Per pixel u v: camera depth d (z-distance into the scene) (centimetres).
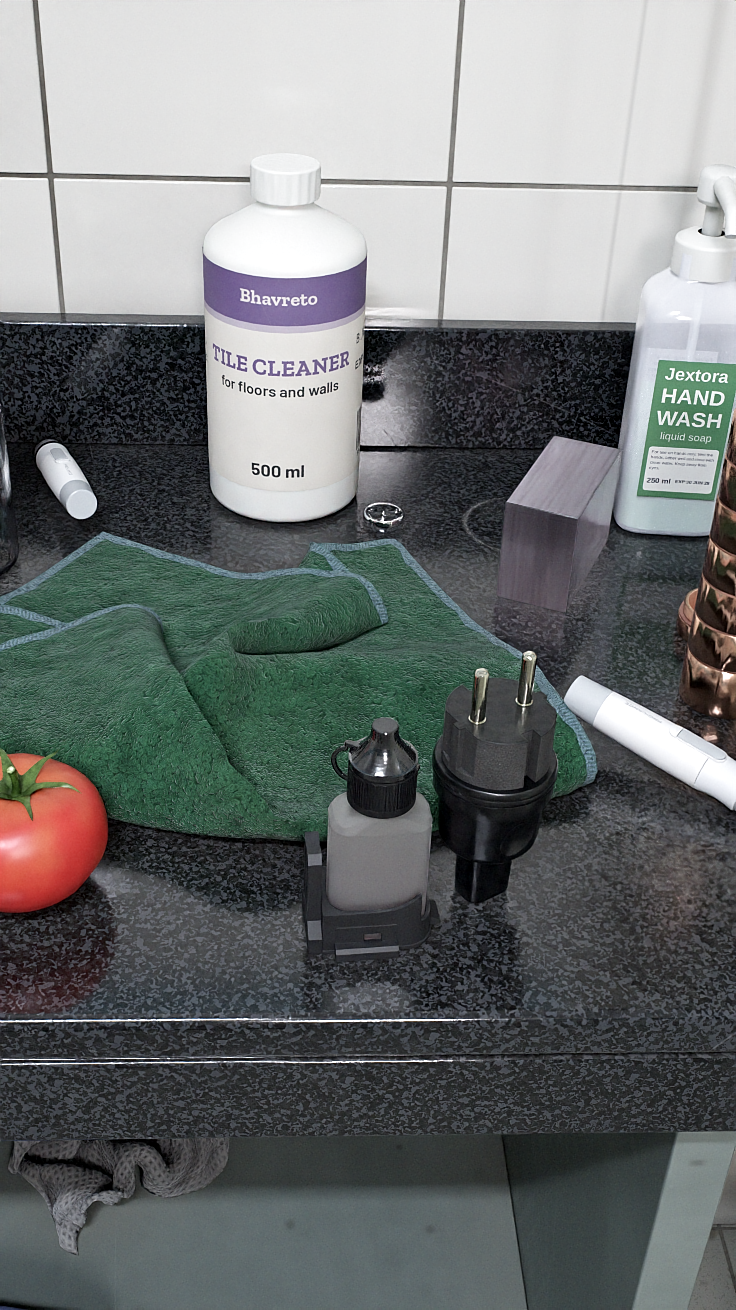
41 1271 87.3
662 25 68.0
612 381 76.8
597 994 46.4
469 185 72.1
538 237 73.7
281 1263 88.3
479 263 74.3
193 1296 86.3
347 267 64.9
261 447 68.6
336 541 70.0
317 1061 46.4
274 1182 93.0
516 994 46.3
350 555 68.0
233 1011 45.3
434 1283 87.5
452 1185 93.2
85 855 46.9
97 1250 88.6
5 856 45.4
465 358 75.7
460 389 76.7
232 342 66.2
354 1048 46.0
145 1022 45.0
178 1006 45.4
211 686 54.8
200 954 47.3
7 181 70.9
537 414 77.7
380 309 75.5
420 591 65.7
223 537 70.0
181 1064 46.2
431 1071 46.8
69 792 47.3
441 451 78.5
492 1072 46.9
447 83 69.1
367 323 74.9
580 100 69.8
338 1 66.8
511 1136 93.0
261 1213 91.1
